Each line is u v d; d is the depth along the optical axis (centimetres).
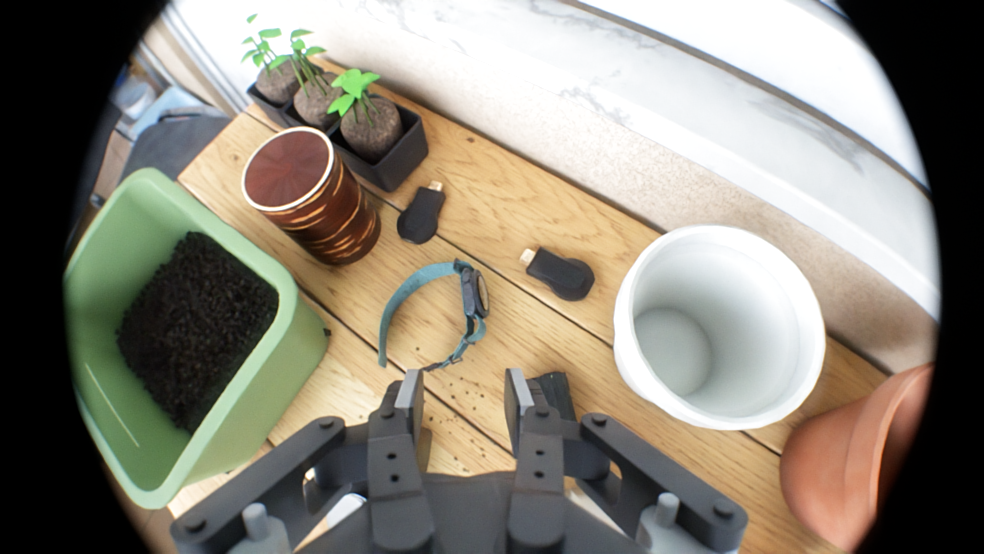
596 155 33.9
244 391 22.9
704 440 29.1
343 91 36.0
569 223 36.3
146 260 34.1
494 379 31.8
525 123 36.3
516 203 37.4
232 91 119.8
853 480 17.6
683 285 28.8
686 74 23.6
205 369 31.4
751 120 22.1
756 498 27.2
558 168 39.0
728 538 7.9
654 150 29.2
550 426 12.2
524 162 39.0
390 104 34.8
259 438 29.5
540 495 8.1
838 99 20.2
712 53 23.4
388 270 35.9
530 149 39.3
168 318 33.3
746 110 22.3
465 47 27.4
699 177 28.6
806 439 25.2
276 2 56.7
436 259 35.9
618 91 23.3
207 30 87.5
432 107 44.0
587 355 32.0
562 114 32.2
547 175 38.3
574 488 28.0
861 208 19.6
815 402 29.2
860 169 20.5
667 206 33.6
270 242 37.8
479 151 39.8
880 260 19.6
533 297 35.0
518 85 32.5
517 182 38.2
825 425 23.8
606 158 33.4
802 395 19.3
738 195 27.5
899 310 24.7
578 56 24.6
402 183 39.1
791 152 21.1
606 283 34.0
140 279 34.2
